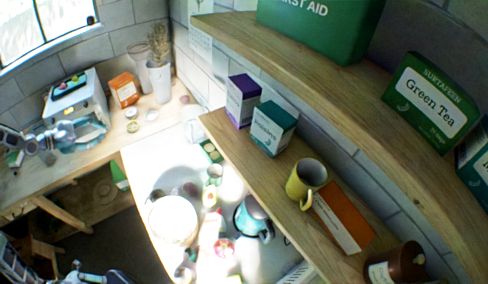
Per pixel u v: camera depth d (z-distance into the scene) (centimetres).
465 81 16.6
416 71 15.3
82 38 86.0
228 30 30.2
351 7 19.3
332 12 21.9
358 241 31.4
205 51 89.8
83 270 104.3
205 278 61.0
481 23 9.9
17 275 15.5
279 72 22.8
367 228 33.3
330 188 39.7
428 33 19.4
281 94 58.9
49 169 77.5
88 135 93.4
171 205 70.8
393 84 18.5
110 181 152.0
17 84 65.3
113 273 93.9
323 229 39.7
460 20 13.2
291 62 23.7
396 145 15.4
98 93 95.5
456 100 12.0
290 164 51.7
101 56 103.7
